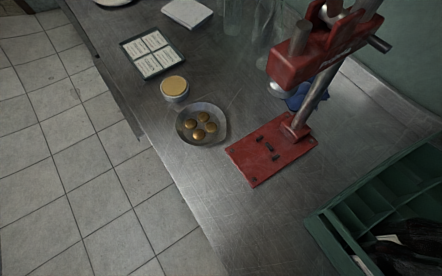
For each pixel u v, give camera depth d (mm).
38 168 1516
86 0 894
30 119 1685
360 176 575
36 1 2146
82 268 1259
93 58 1956
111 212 1388
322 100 680
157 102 679
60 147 1583
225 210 539
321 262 491
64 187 1458
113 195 1434
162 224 1356
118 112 1710
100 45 786
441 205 479
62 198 1427
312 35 307
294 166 588
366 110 663
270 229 521
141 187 1456
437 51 532
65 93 1791
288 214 535
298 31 262
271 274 481
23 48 1998
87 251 1295
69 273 1252
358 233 468
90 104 1743
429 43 535
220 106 672
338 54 319
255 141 604
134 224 1357
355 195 549
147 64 738
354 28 285
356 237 451
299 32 262
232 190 560
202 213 537
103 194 1437
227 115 658
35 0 2140
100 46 784
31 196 1436
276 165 574
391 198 546
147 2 890
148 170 1506
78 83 1835
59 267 1266
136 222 1362
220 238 513
